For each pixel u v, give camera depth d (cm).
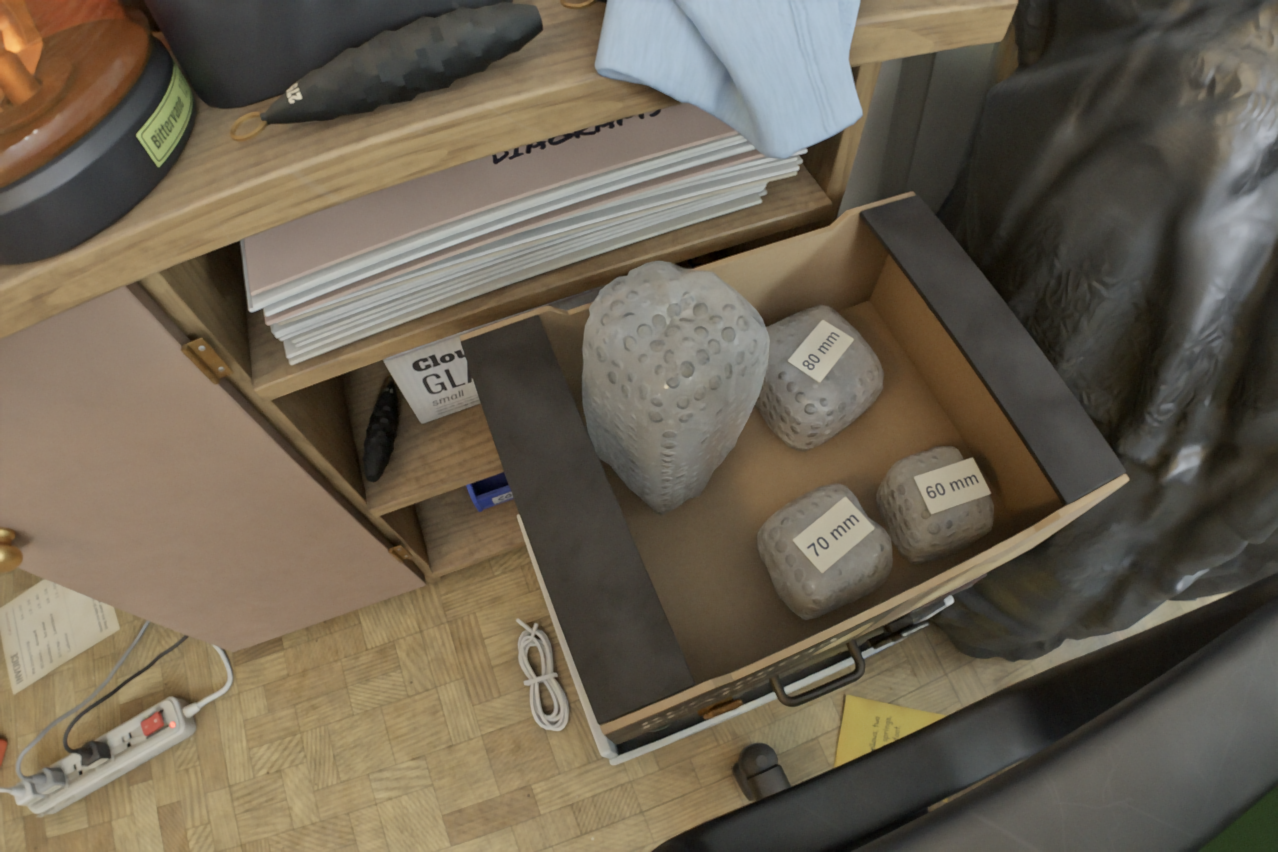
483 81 28.0
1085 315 43.0
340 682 84.4
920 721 80.8
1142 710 16.0
